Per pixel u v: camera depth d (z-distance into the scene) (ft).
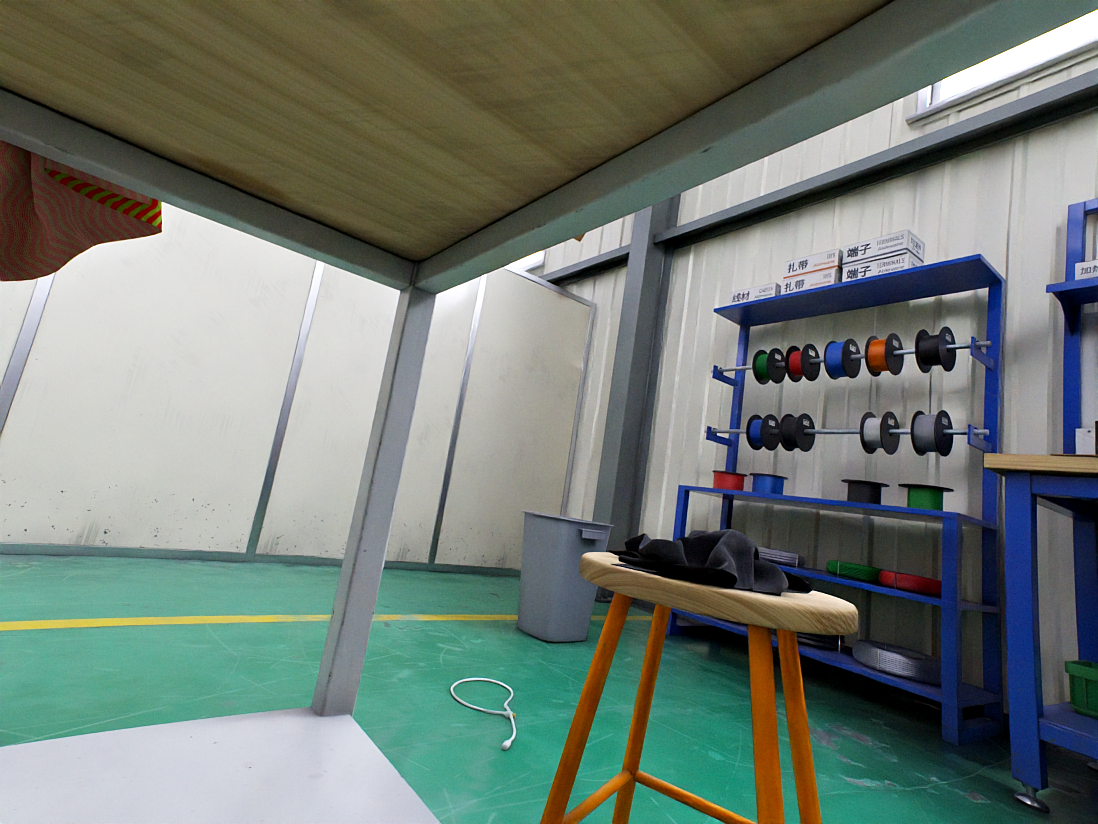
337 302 10.007
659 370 11.783
